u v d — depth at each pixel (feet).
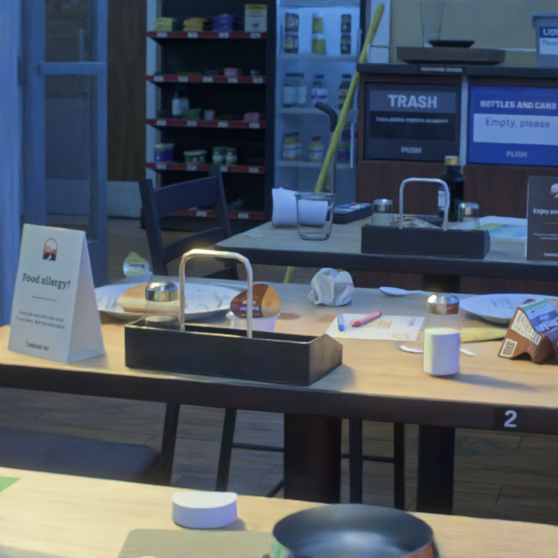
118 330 5.315
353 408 4.435
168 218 26.028
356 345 5.155
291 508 3.267
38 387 4.683
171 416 8.330
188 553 2.907
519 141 13.022
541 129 12.959
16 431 12.005
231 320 5.188
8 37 15.963
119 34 27.098
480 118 13.072
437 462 8.550
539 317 4.967
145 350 4.657
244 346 4.537
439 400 4.370
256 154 26.546
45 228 4.850
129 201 27.568
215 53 26.428
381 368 4.783
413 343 5.215
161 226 26.084
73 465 6.170
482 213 13.136
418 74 13.136
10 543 2.950
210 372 4.590
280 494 10.522
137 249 23.485
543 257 7.428
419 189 13.238
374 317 5.636
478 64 13.154
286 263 7.647
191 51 26.530
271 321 5.207
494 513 10.190
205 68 26.518
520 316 4.925
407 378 4.642
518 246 7.995
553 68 12.701
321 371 4.607
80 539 2.998
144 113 27.225
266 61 24.391
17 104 16.319
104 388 4.625
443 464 8.560
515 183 13.023
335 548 2.068
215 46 26.407
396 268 7.511
